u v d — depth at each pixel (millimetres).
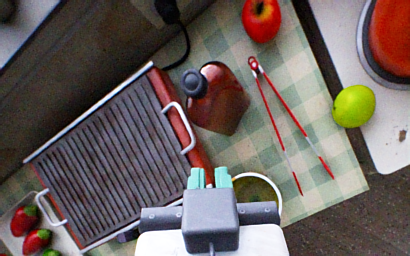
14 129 524
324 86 448
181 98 512
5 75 405
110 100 472
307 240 1407
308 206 514
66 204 556
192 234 126
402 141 451
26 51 385
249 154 512
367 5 405
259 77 468
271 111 480
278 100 472
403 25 328
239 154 517
